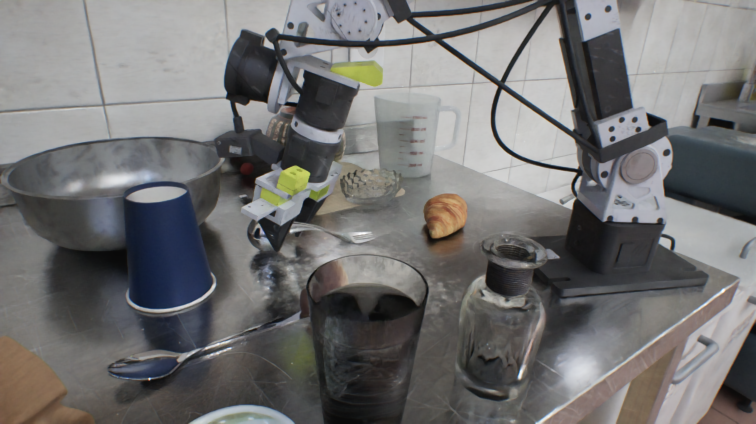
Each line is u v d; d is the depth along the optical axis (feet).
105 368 1.262
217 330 1.435
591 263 1.823
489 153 4.228
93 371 1.249
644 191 1.692
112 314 1.479
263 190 1.604
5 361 1.037
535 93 4.305
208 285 1.614
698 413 4.424
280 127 2.412
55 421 0.986
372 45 1.348
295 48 1.468
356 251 1.952
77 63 2.207
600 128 1.591
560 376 1.326
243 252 1.894
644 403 2.176
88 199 1.554
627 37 4.866
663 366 2.064
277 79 1.517
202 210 1.890
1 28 2.001
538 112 1.551
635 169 1.644
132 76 2.361
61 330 1.395
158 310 1.494
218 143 1.699
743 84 7.064
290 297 1.619
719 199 4.780
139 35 2.314
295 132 1.638
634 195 1.698
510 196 2.646
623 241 1.752
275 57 1.552
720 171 4.722
